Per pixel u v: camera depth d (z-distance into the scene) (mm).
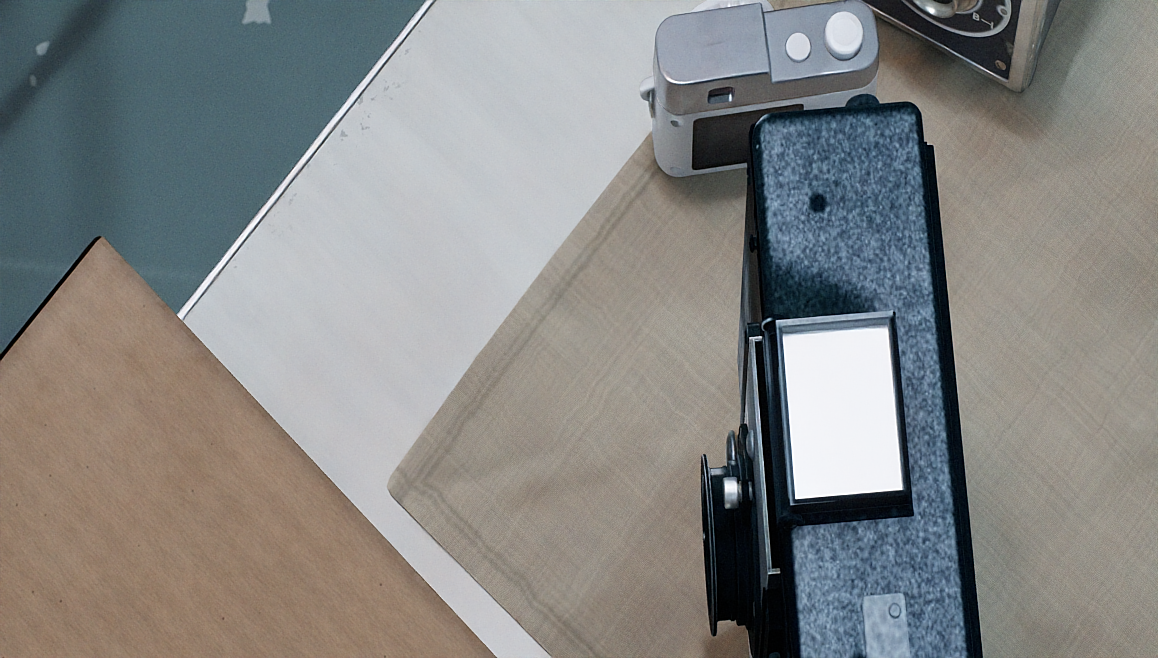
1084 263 1243
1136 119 1261
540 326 1237
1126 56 1270
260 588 1037
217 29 2094
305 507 1045
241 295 1244
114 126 2074
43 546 1042
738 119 1226
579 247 1247
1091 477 1216
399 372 1234
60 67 2087
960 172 1255
